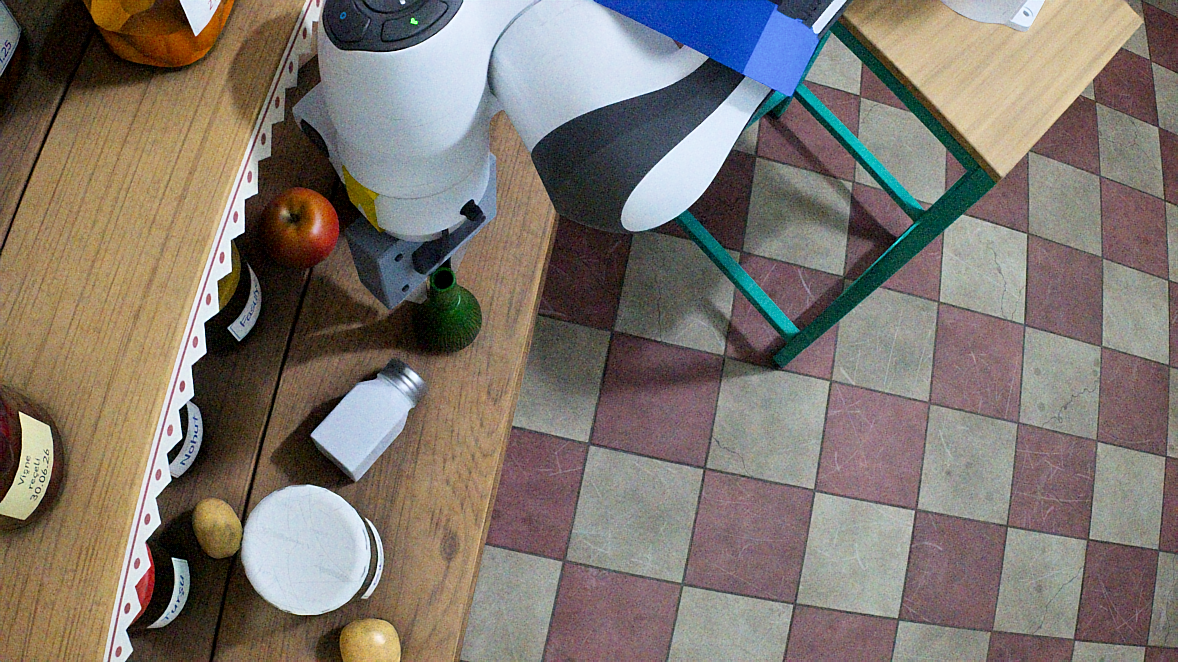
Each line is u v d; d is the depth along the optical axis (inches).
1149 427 67.39
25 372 16.42
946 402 66.34
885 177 65.21
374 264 23.62
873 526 63.28
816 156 70.99
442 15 16.64
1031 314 69.07
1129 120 75.89
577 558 61.05
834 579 62.01
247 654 28.37
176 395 17.21
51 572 15.41
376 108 17.66
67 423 16.24
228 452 30.23
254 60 18.70
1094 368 68.32
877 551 62.79
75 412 16.32
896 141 72.16
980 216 71.03
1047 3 38.26
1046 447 66.09
